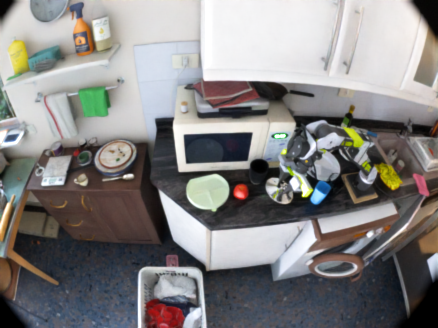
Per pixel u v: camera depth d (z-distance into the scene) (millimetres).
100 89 987
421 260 1224
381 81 740
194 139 944
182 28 905
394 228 1200
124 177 1161
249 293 1459
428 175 1069
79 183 1079
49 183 1082
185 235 1313
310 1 531
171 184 1027
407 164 1269
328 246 993
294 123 898
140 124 1279
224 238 1040
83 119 1200
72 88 1041
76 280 1408
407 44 589
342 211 935
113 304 1327
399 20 517
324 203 964
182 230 1289
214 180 1040
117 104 1162
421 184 1009
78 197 1160
